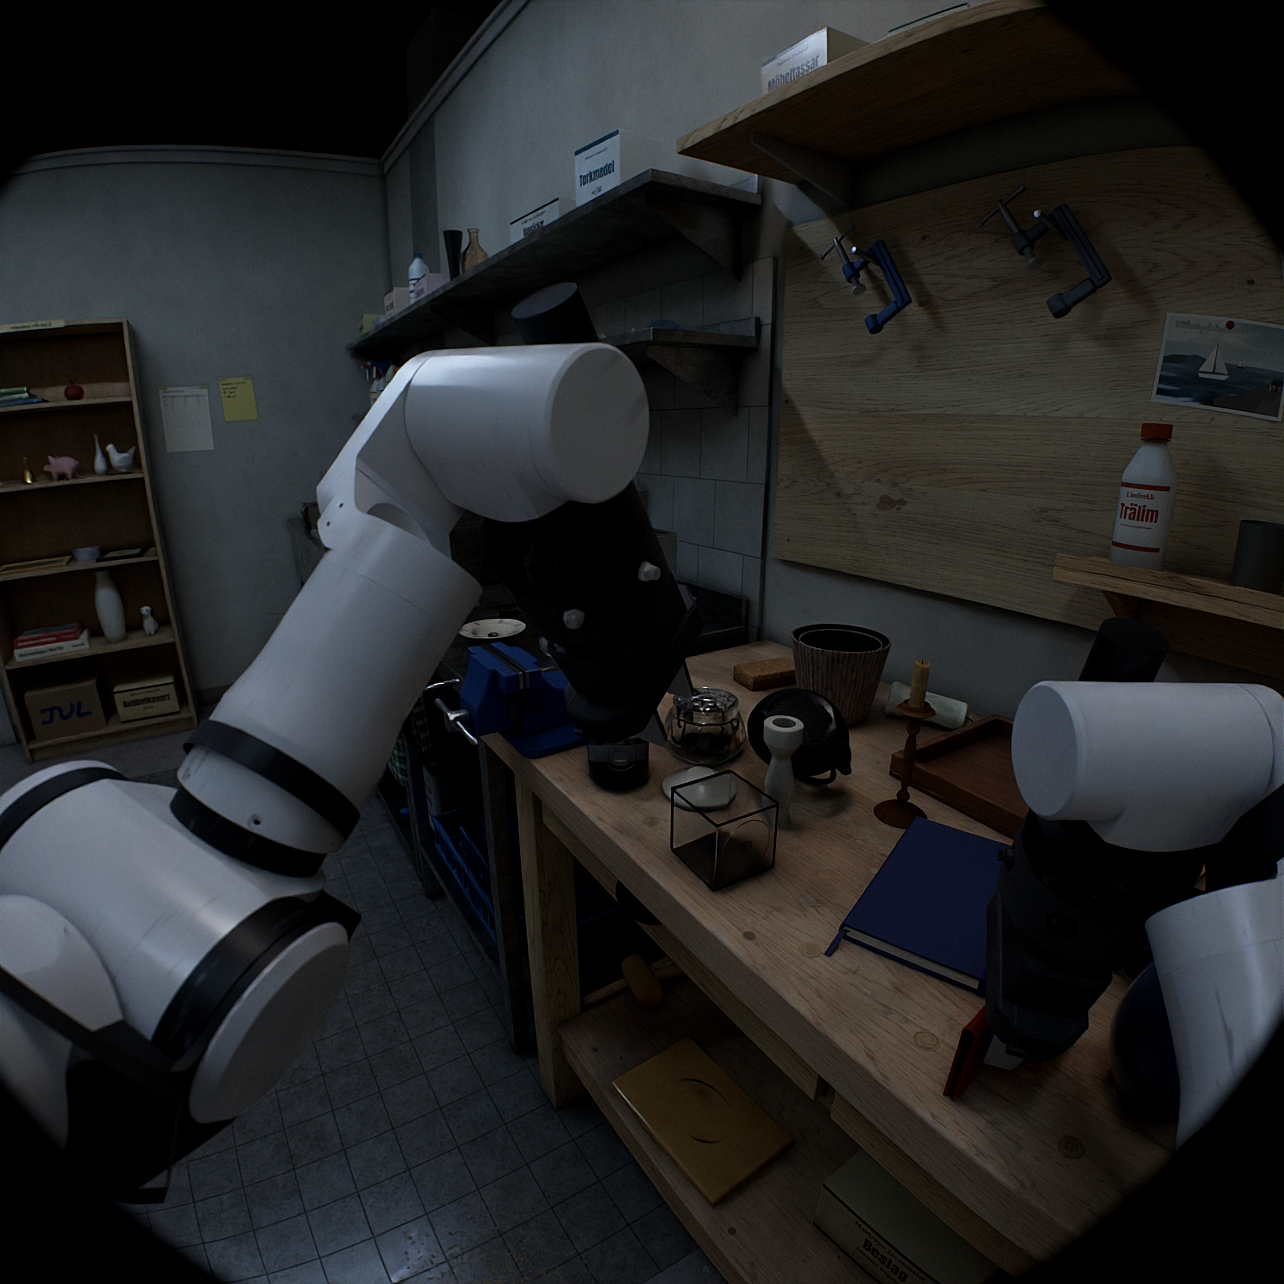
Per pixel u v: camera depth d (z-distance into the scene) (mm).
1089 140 706
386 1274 942
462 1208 1070
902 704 714
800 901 619
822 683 954
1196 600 624
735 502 1382
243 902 209
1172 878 285
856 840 708
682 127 1310
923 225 911
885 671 1148
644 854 694
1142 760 260
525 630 1398
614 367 269
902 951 537
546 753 901
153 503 2696
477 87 2072
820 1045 482
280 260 2937
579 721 413
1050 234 767
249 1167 1109
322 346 3142
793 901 619
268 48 3085
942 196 875
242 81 3408
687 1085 1057
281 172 2826
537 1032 1265
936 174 892
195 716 2975
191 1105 177
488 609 1564
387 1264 960
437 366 298
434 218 2581
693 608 436
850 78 720
